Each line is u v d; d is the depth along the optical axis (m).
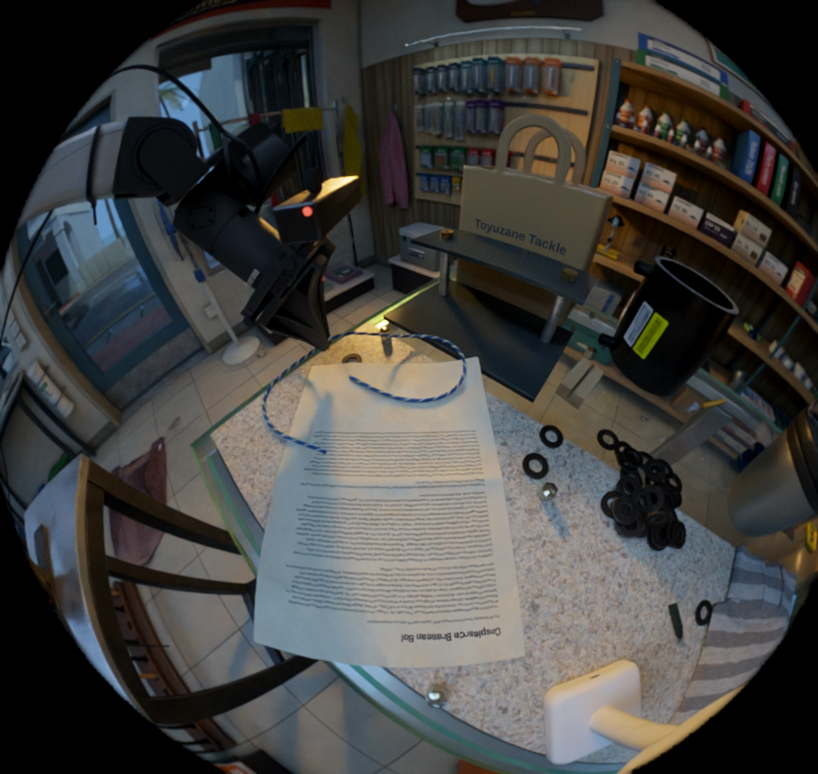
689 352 0.219
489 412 0.267
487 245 0.320
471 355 0.314
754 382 0.877
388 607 0.149
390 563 0.171
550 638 0.128
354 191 0.197
